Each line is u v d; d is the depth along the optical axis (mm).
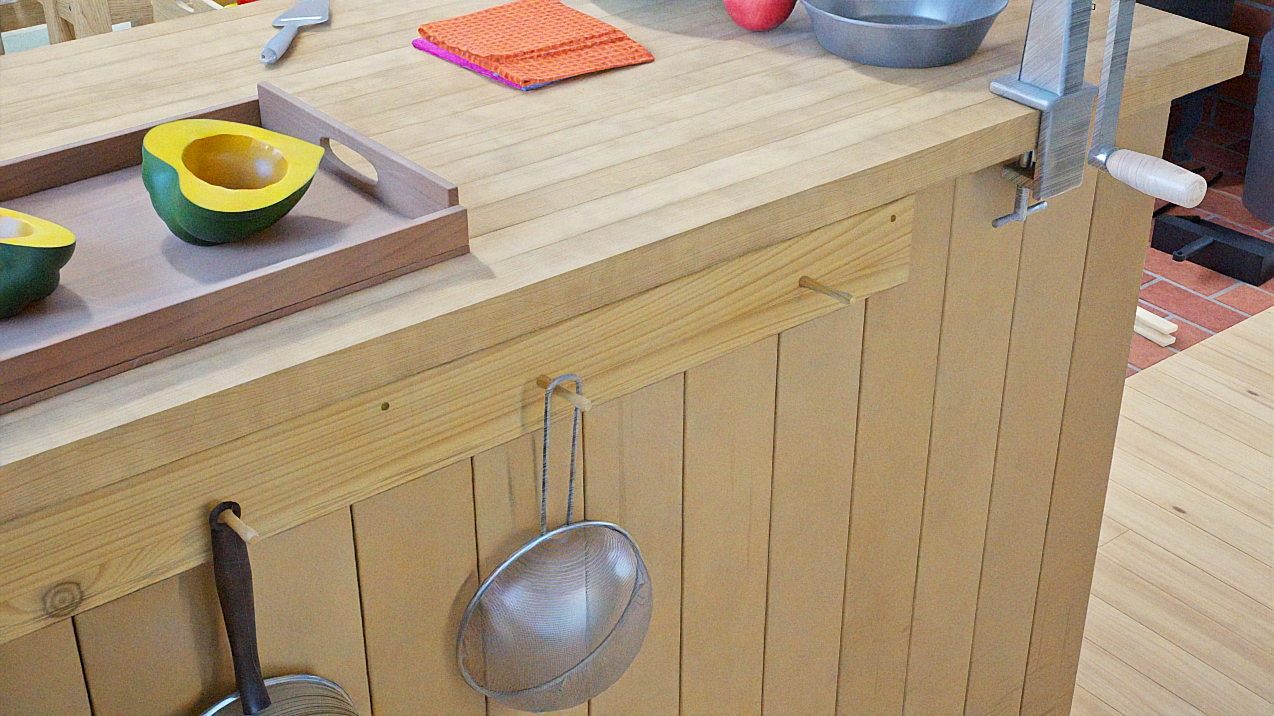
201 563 1151
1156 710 2139
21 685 1124
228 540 1135
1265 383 2846
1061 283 1711
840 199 1354
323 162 1341
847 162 1370
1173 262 3243
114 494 1086
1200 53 1595
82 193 1302
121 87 1520
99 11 3392
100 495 1080
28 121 1450
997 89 1495
